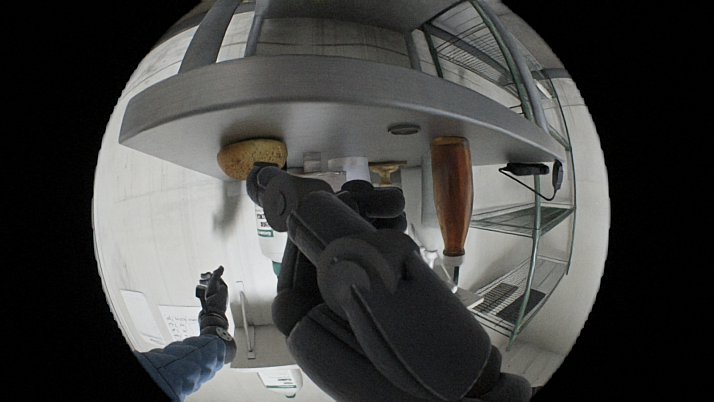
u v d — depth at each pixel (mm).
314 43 683
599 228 626
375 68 134
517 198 1184
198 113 101
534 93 324
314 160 304
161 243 555
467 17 670
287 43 648
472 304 718
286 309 61
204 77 96
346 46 728
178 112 93
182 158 195
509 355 1226
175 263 580
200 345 204
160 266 553
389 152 361
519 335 1393
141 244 515
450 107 159
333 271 55
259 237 480
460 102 164
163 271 558
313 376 51
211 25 110
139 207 507
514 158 399
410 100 145
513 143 239
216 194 628
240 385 667
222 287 411
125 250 474
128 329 416
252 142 183
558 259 1063
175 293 578
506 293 959
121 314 409
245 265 676
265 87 112
